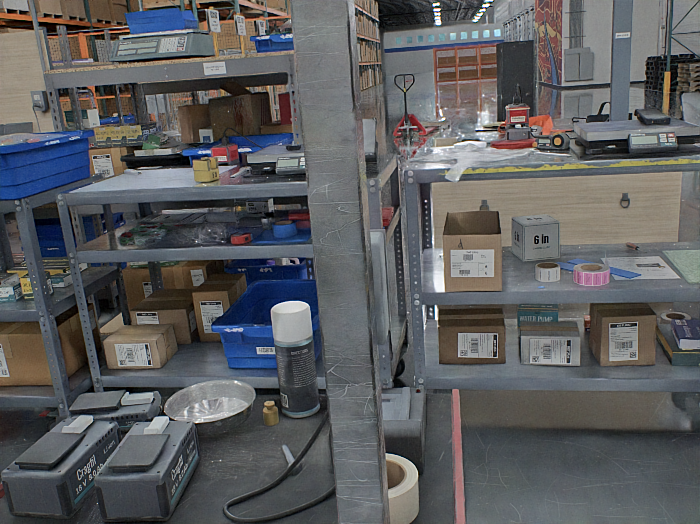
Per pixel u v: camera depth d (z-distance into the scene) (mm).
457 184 4050
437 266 2791
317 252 638
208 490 960
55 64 4197
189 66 3130
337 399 681
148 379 2790
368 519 718
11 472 915
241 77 4077
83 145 2928
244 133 3946
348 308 651
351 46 584
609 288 2383
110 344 2847
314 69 590
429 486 930
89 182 3012
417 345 2553
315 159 613
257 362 2762
